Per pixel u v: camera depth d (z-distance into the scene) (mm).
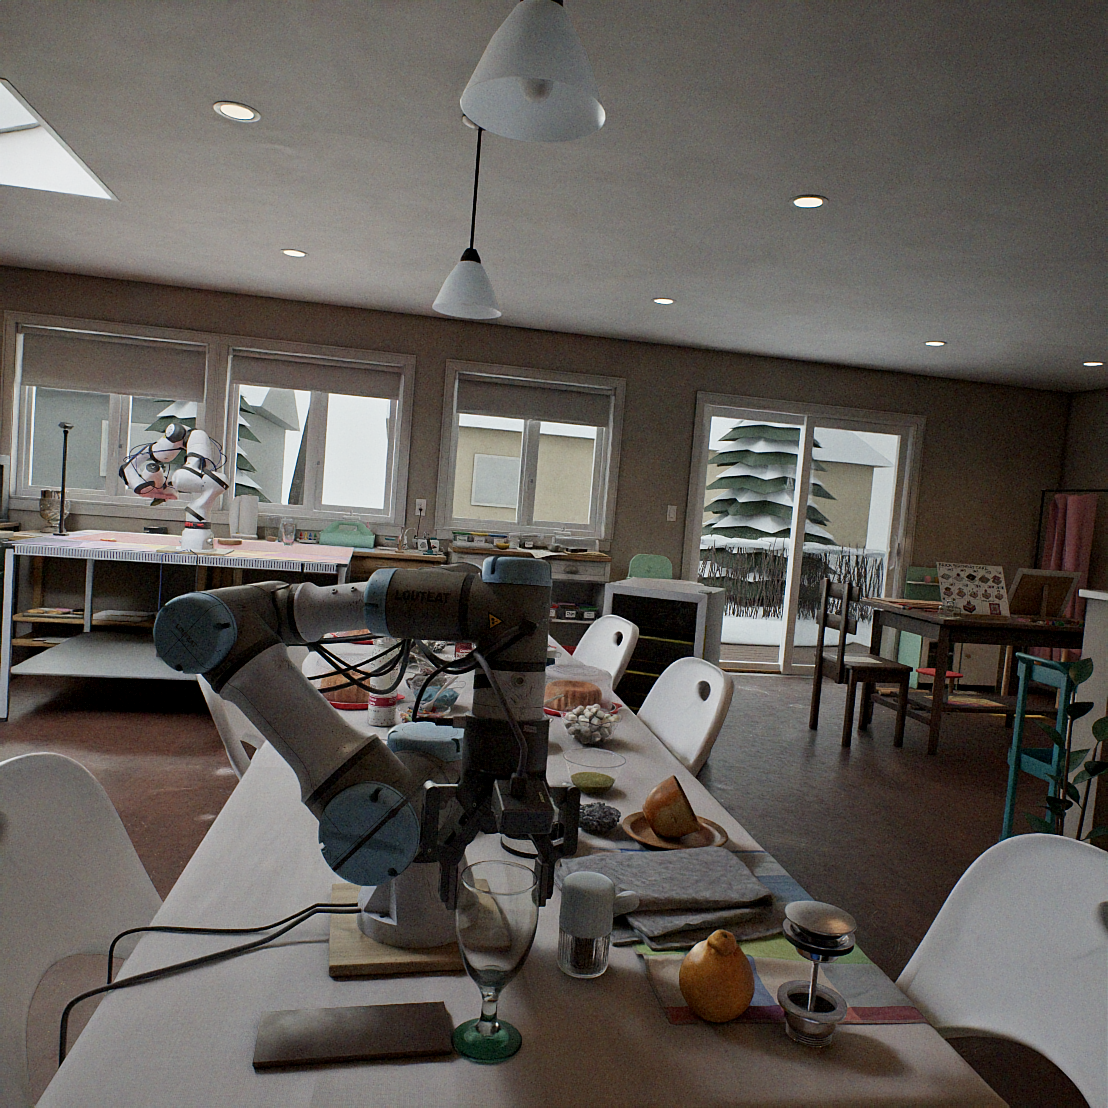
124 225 4453
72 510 5779
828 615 5024
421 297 5558
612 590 4051
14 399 5688
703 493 6699
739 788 3923
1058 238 3545
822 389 6742
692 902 999
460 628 758
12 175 3929
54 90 2903
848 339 5787
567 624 6464
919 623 4971
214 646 789
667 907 992
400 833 760
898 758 4657
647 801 1236
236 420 6072
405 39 2393
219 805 3225
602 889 871
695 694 2186
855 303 4838
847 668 4821
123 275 5614
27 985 973
